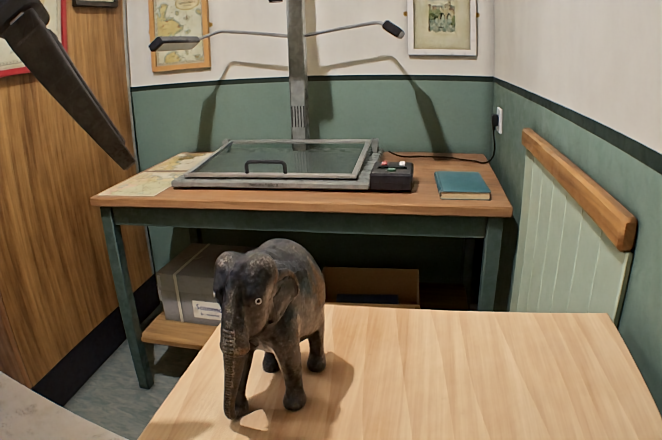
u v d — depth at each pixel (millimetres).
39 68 219
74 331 1714
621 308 568
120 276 1591
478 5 1744
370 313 587
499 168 1695
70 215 1698
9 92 1322
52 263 1596
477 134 1909
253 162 1472
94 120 253
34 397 561
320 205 1356
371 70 1904
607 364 451
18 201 1413
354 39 1875
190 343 1671
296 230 1426
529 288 1100
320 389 454
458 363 482
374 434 392
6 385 576
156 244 2346
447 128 1924
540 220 1020
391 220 1365
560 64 882
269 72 1978
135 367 1720
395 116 1946
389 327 555
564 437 363
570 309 767
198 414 418
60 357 1618
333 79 1942
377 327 556
